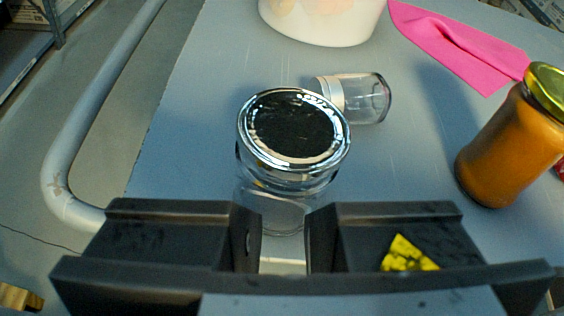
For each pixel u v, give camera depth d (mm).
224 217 58
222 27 380
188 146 263
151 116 1378
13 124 1233
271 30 391
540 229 261
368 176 271
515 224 261
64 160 250
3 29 1515
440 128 325
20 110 1287
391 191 265
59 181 238
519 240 251
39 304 816
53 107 1327
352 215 58
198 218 58
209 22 384
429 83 374
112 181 1153
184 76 315
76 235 1002
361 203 61
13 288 752
